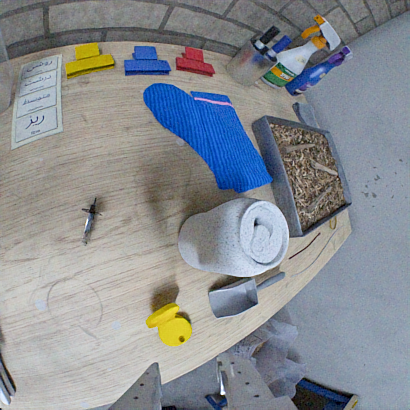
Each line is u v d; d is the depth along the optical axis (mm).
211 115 259
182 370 186
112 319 164
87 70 182
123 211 194
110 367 146
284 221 153
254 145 314
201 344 207
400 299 362
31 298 122
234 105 311
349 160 470
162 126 234
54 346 120
